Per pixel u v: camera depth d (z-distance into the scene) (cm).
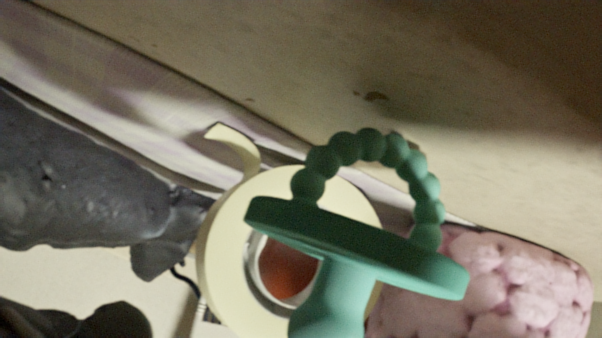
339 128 11.7
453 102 8.2
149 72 12.7
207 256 14.0
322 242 8.1
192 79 12.3
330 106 10.6
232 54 9.8
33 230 22.6
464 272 8.7
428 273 8.1
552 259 14.6
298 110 11.6
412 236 10.5
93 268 46.8
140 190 26.8
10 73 20.6
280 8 7.4
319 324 9.1
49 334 5.1
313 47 8.3
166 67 12.0
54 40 12.9
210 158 21.5
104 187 24.7
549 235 13.5
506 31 6.7
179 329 48.5
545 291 13.9
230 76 11.1
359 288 9.5
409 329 15.3
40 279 45.1
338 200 15.5
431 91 8.2
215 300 14.0
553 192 10.2
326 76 9.2
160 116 17.3
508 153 9.3
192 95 13.2
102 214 25.0
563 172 9.0
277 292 22.9
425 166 10.5
